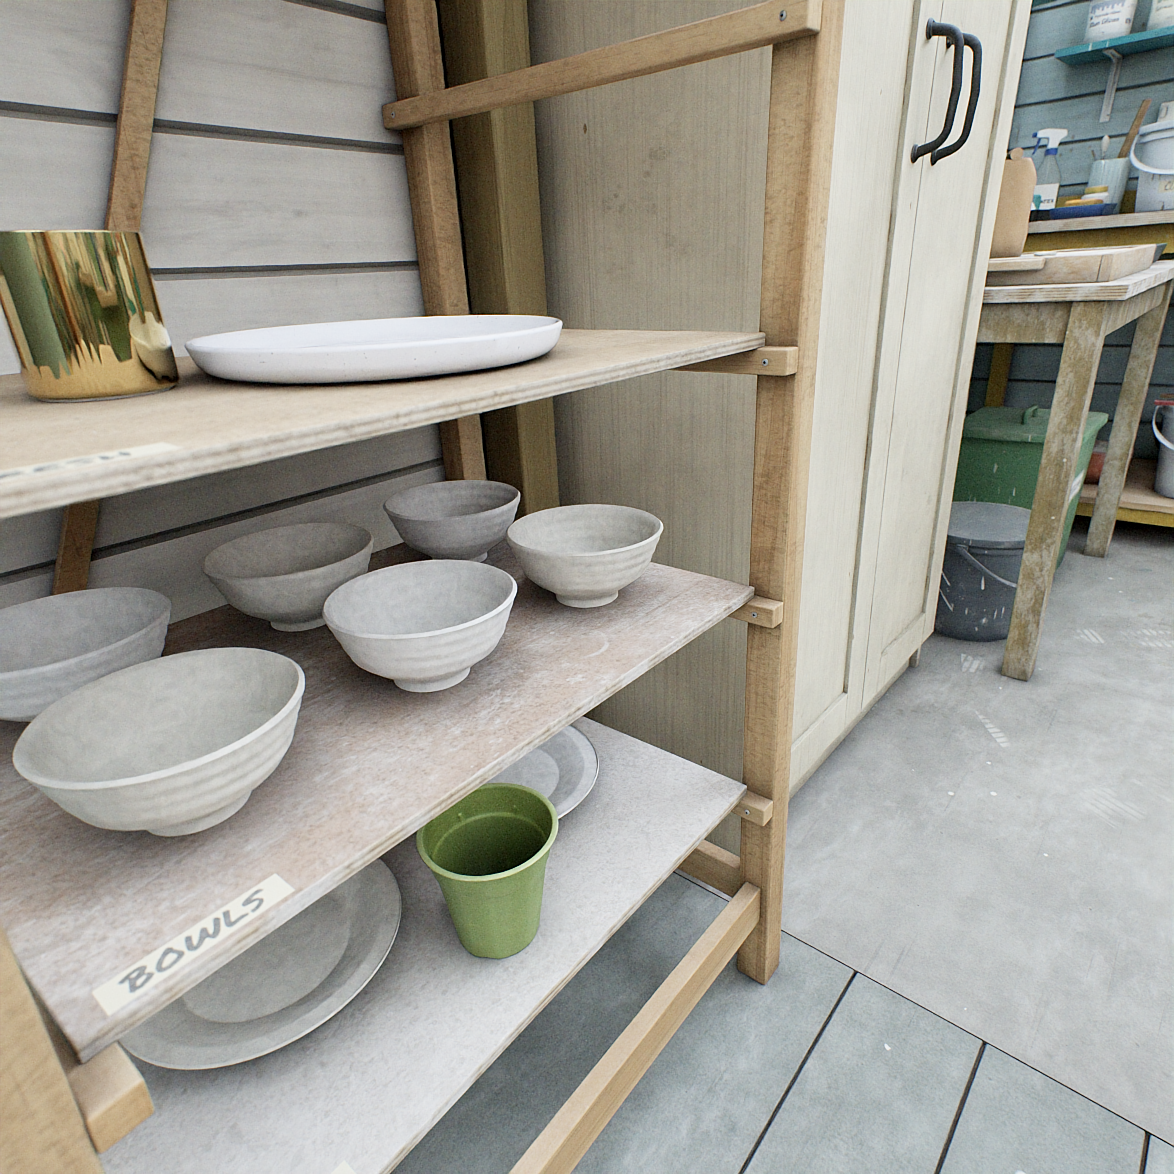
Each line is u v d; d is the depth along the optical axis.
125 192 0.682
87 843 0.461
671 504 0.994
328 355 0.460
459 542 0.805
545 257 0.996
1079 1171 0.765
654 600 0.742
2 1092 0.296
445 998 0.627
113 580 0.753
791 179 0.623
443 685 0.604
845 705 1.279
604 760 0.909
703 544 0.982
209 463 0.329
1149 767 1.316
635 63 0.653
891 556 1.295
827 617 1.151
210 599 0.829
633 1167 0.779
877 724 1.462
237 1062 0.565
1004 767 1.329
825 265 0.897
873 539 1.208
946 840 1.174
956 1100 0.827
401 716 0.571
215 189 0.750
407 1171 0.787
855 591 1.206
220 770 0.420
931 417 1.320
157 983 0.368
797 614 0.787
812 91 0.593
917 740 1.410
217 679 0.529
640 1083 0.854
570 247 0.966
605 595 0.727
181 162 0.724
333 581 0.680
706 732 1.086
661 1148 0.794
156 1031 0.594
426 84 0.850
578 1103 0.688
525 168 0.912
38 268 0.428
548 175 0.953
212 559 0.710
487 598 0.650
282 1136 0.538
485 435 1.040
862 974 0.969
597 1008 0.939
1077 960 0.977
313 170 0.817
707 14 0.772
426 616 0.665
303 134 0.802
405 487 0.993
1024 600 1.530
